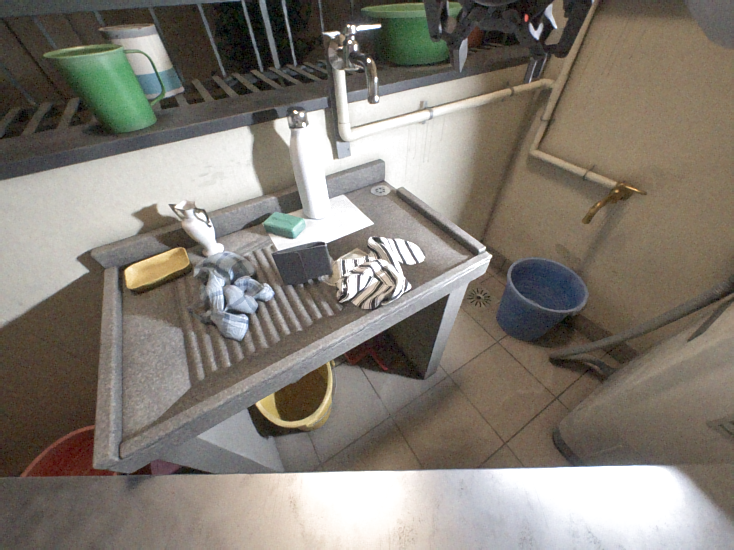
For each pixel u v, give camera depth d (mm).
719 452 529
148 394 437
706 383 501
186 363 471
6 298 568
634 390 645
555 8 871
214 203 666
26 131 544
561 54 247
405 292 561
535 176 1151
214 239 637
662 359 652
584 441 817
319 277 596
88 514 397
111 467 375
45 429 819
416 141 872
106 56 448
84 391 807
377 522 382
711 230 783
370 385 1135
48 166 472
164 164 566
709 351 497
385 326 547
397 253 632
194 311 541
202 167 605
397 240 655
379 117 752
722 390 484
